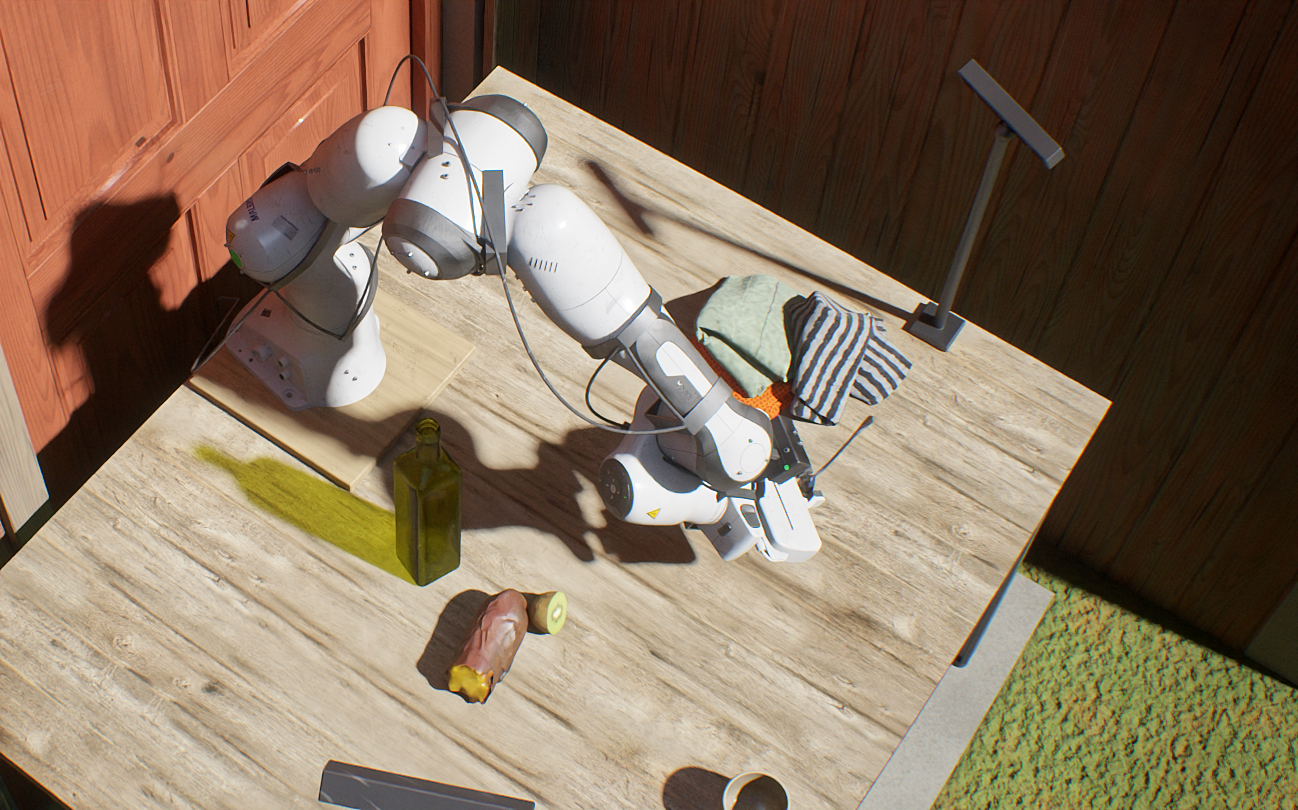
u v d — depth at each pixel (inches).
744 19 113.98
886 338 101.51
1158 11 93.74
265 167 113.90
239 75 105.60
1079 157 104.27
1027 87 103.24
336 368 98.04
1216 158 97.76
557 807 87.37
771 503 88.54
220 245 113.67
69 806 88.06
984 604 92.74
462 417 100.21
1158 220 103.55
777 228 107.07
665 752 88.81
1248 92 93.40
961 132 108.94
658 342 78.90
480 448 99.06
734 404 81.19
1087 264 109.59
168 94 101.26
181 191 106.57
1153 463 117.59
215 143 107.12
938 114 109.14
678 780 87.95
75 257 100.51
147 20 96.27
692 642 92.15
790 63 114.12
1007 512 95.79
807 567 94.36
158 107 101.09
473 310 104.26
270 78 108.73
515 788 88.00
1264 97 92.92
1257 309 103.13
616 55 123.81
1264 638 121.89
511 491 97.49
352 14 113.23
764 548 87.36
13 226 94.15
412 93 125.81
